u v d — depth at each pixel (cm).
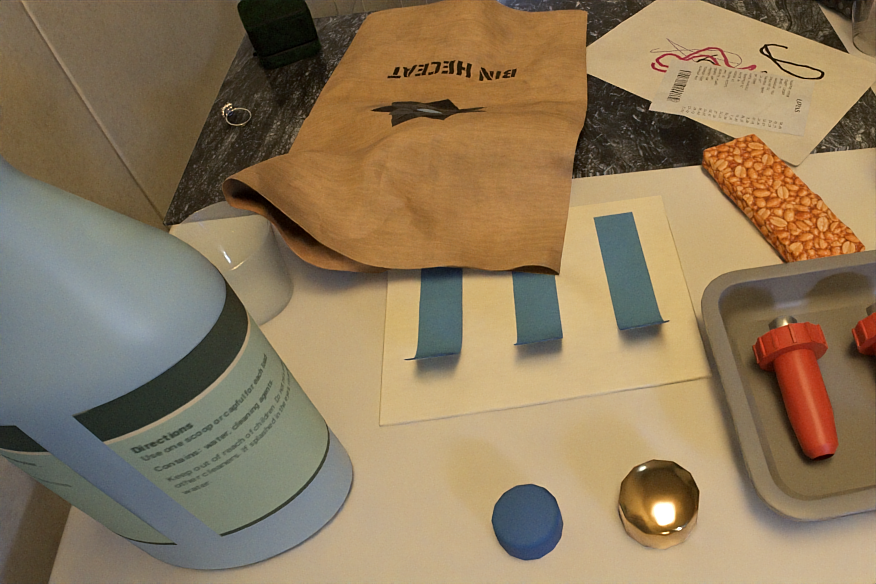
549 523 30.7
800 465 33.8
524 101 53.1
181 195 47.8
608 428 35.7
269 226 45.9
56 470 22.4
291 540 30.9
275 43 56.5
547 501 31.4
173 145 55.7
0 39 36.8
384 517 32.8
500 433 35.7
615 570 31.0
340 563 31.3
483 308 40.6
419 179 44.4
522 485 32.0
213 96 63.5
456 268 42.6
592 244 43.7
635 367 37.7
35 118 39.6
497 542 31.9
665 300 40.7
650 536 30.4
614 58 57.1
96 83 46.0
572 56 55.5
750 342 38.6
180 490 25.0
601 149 49.6
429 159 44.4
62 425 20.5
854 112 51.8
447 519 32.7
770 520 32.3
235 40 69.1
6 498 33.8
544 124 46.2
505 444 35.3
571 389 36.9
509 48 58.1
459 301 40.9
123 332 20.2
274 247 44.7
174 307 21.3
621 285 41.4
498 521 30.8
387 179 43.3
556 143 45.2
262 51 56.4
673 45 58.0
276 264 43.7
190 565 30.0
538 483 33.8
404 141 44.2
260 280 42.8
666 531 30.2
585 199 46.8
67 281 19.0
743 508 32.7
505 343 39.0
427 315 40.3
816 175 47.8
